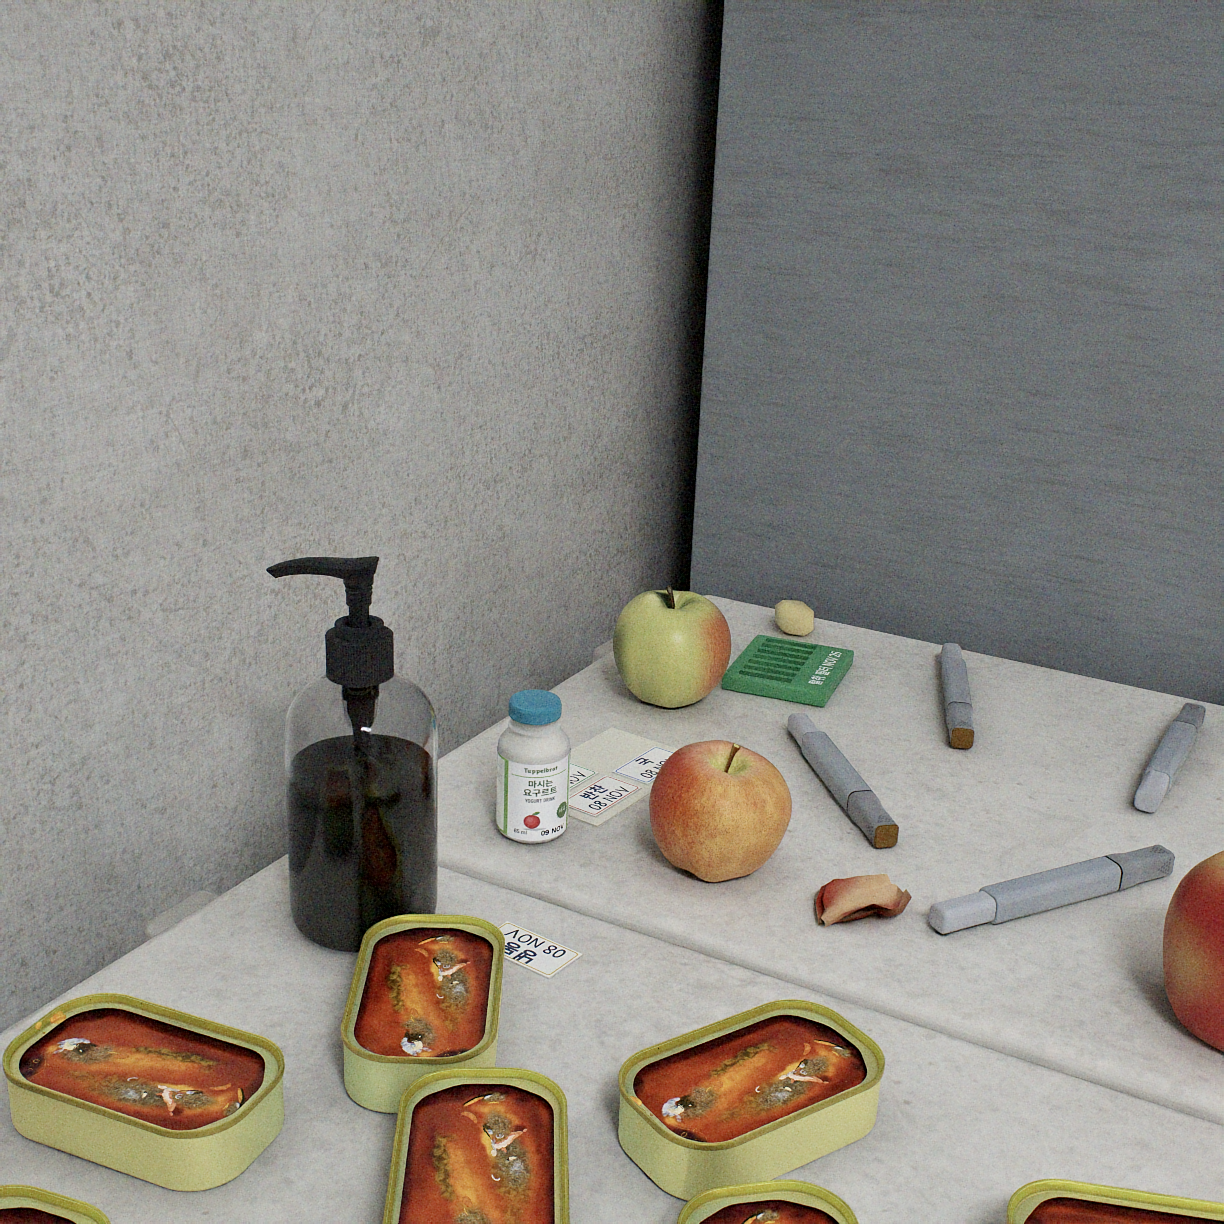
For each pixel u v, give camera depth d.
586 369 1.146
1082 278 1.043
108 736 0.788
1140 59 0.987
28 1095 0.572
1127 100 0.998
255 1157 0.574
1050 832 0.848
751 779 0.764
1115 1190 0.538
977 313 1.084
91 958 0.809
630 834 0.827
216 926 0.726
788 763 0.918
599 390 1.170
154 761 0.822
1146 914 0.770
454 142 0.946
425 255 0.943
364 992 0.644
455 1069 0.588
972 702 1.016
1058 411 1.076
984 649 1.153
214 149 0.771
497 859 0.797
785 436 1.183
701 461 1.225
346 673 0.678
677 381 1.285
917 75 1.058
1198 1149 0.603
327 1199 0.559
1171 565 1.068
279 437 0.858
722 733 0.955
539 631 1.163
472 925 0.690
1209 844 0.842
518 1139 0.561
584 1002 0.680
